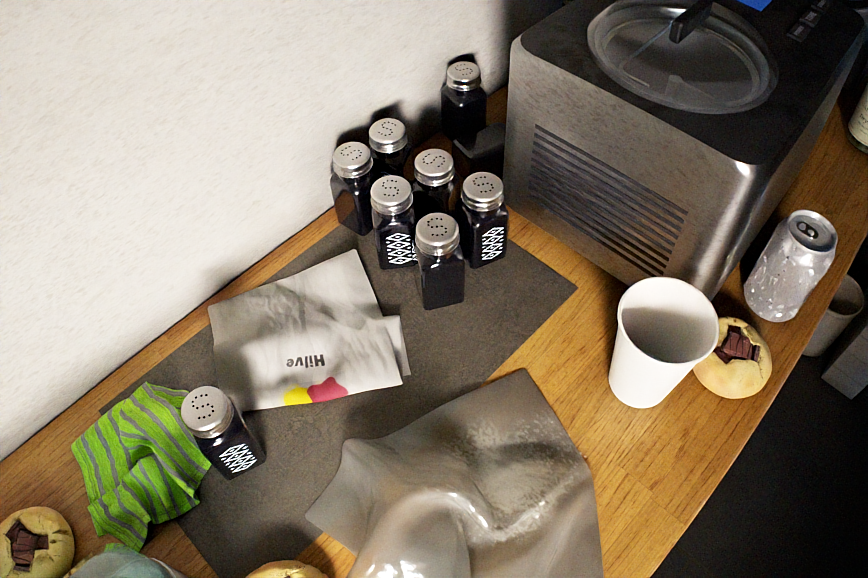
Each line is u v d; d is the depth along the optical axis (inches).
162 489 21.20
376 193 24.76
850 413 57.48
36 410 23.13
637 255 24.23
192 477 21.93
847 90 34.32
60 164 18.59
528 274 27.14
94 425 22.89
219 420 19.33
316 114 26.04
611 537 20.26
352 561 20.33
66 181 19.09
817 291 25.68
